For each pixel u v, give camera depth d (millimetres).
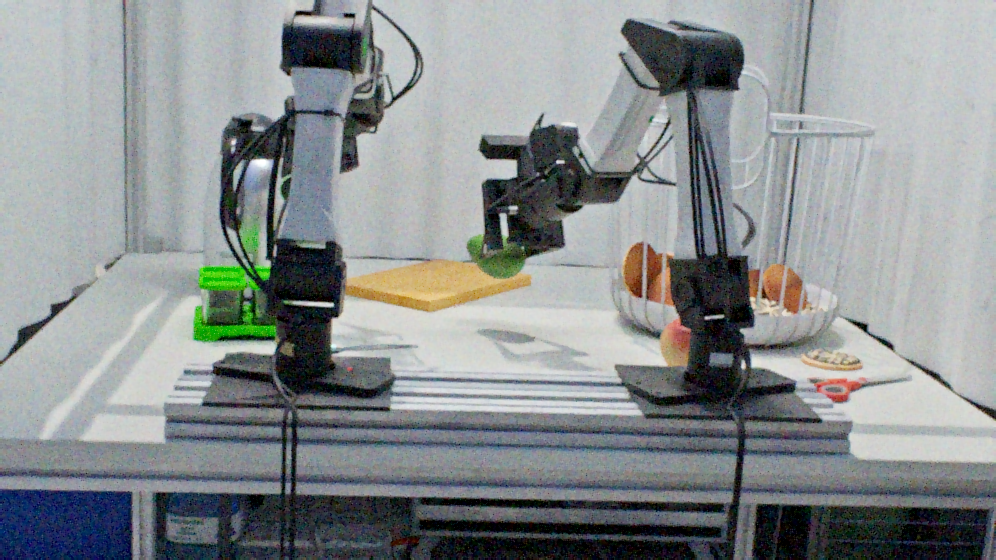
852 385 1647
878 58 1996
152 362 1607
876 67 2001
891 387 1680
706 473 1377
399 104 2322
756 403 1411
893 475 1395
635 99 1510
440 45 2304
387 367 1474
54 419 1371
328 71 1404
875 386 1681
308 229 1388
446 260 2292
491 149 1747
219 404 1312
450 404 1374
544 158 1678
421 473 1361
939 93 1767
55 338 1695
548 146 1677
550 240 1778
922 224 1804
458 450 1348
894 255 1927
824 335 1953
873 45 2008
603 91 2341
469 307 2010
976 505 1422
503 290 2133
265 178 1939
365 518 3256
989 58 1639
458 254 2382
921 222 1806
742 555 2511
